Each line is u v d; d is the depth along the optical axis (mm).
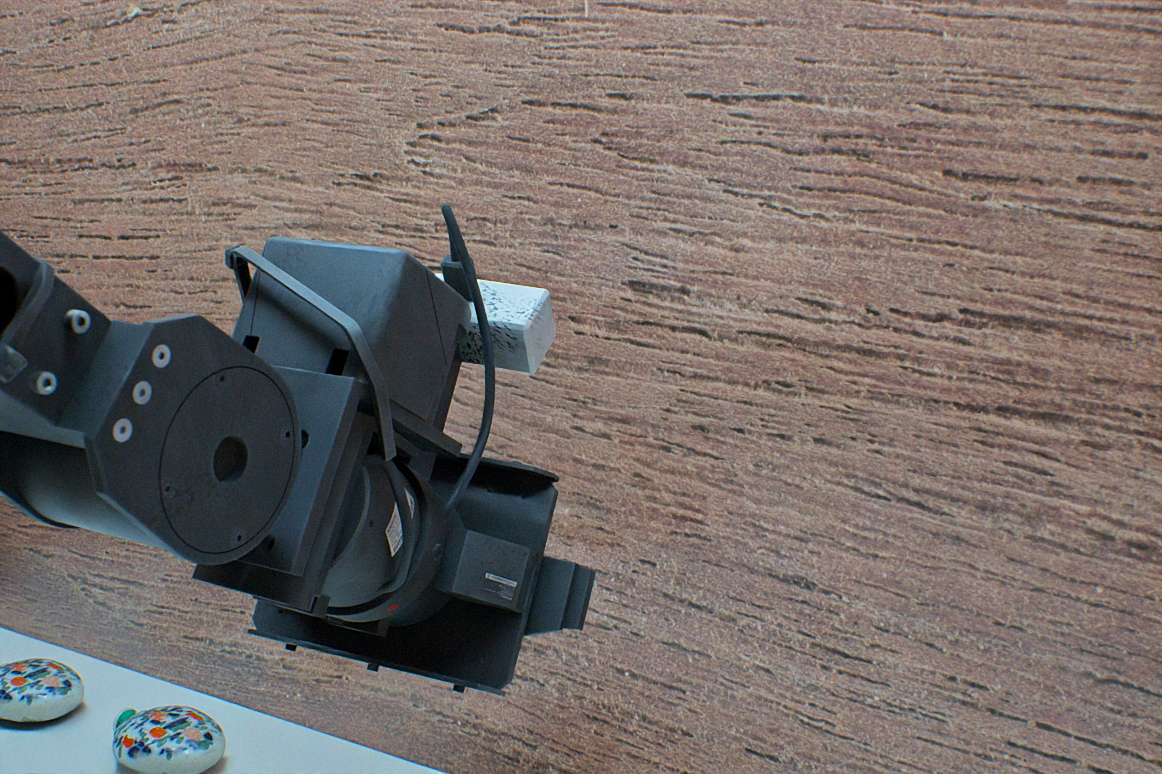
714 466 560
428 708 669
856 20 492
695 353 553
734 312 541
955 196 487
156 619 759
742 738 580
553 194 572
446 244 605
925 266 498
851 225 509
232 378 363
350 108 617
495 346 501
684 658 587
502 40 569
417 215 610
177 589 745
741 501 557
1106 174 460
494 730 650
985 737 524
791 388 535
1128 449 475
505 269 592
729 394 549
